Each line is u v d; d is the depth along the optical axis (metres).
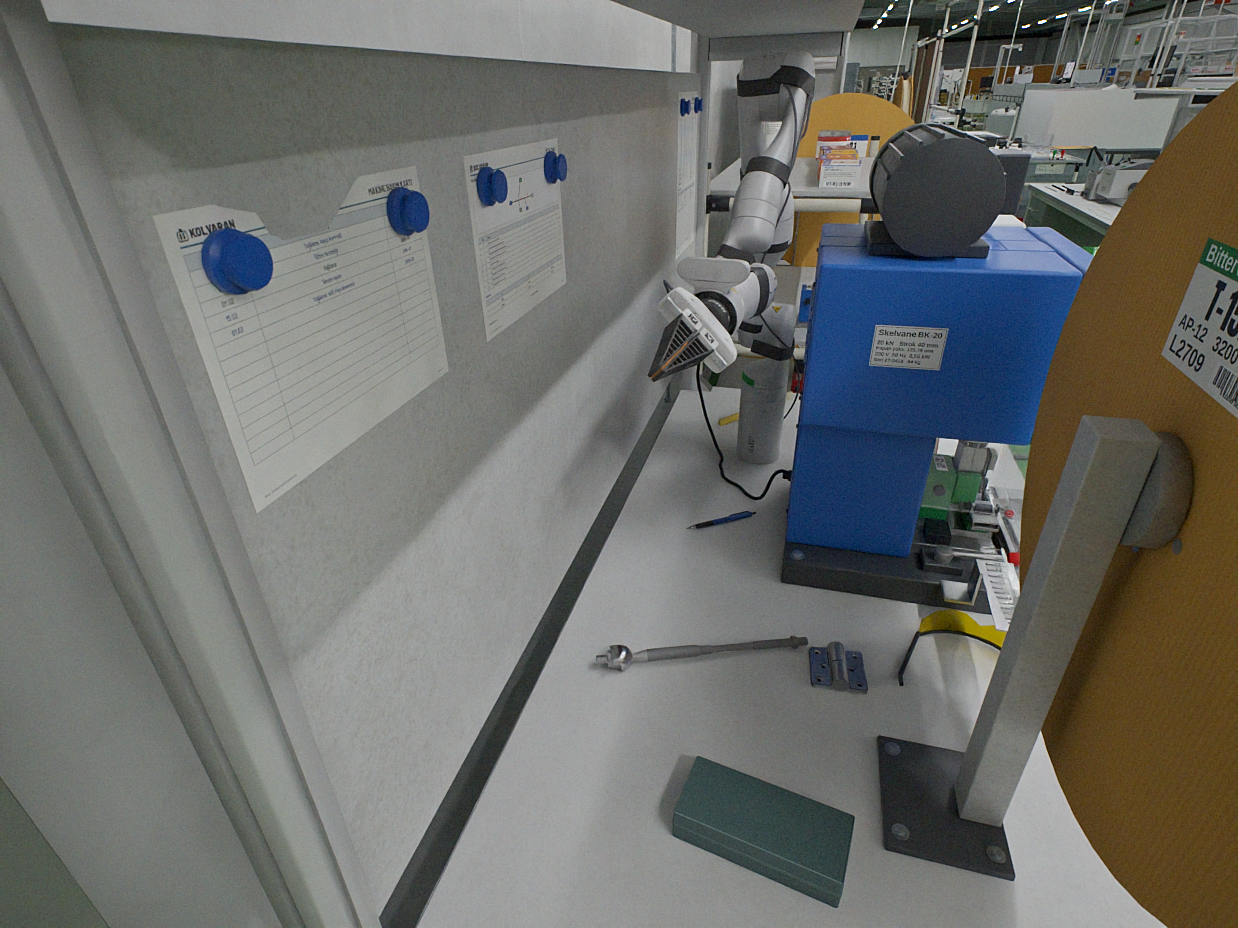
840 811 0.690
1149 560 0.522
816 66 2.606
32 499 0.423
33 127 0.228
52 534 0.436
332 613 0.422
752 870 0.679
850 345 0.872
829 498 1.031
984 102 22.927
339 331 0.399
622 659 0.898
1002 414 0.863
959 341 0.834
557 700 0.877
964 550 1.034
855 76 10.941
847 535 1.053
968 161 0.768
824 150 1.917
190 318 0.302
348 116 0.387
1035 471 0.779
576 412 0.851
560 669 0.924
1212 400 0.468
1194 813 0.438
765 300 0.968
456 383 0.543
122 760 0.503
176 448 0.287
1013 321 0.807
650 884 0.672
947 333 0.833
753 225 0.975
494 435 0.623
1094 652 0.592
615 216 0.921
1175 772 0.462
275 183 0.340
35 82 0.222
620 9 1.438
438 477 0.532
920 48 8.957
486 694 0.674
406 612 0.508
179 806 0.558
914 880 0.670
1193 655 0.456
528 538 0.738
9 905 0.318
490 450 0.619
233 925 0.633
